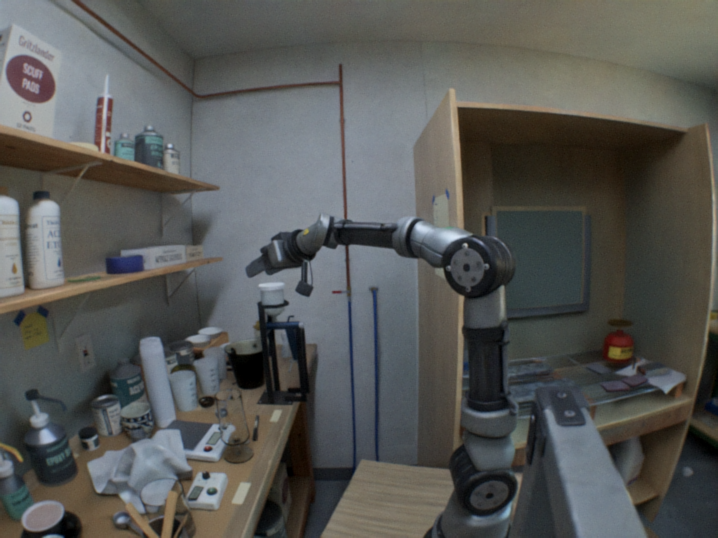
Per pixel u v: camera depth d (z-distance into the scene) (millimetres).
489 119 1127
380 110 1615
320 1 1223
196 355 1485
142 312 1197
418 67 1594
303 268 662
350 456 1762
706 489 1092
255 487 643
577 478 118
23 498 409
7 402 543
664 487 1038
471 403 407
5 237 473
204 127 1622
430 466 1360
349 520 576
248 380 1141
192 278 1649
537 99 1601
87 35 796
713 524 868
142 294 1206
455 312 994
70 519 400
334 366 1718
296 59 1593
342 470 1771
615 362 1332
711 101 1574
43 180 706
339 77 1567
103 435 761
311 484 1573
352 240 568
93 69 859
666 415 996
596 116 1007
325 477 1776
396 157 1633
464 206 1492
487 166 1477
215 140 1628
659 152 1189
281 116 1618
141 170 885
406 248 475
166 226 1410
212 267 1680
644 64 1503
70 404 758
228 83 1603
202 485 597
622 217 1490
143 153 1011
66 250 812
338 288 1685
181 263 1196
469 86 1600
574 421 159
